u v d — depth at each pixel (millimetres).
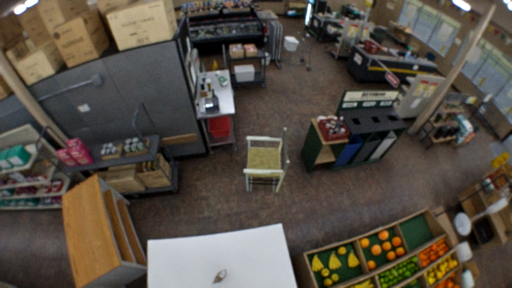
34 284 1610
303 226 2591
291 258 2326
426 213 1869
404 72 4592
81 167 1932
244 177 3055
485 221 1968
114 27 1384
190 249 1565
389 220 2586
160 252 1525
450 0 4255
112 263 1415
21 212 2296
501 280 1549
